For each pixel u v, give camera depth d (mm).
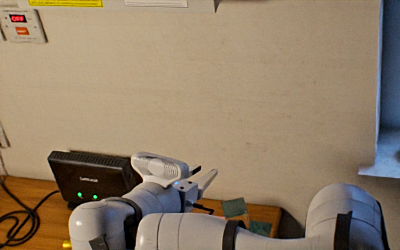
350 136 1324
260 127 1377
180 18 1252
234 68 1294
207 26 1246
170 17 1257
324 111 1301
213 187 1542
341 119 1302
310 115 1318
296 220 1535
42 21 1354
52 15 1336
